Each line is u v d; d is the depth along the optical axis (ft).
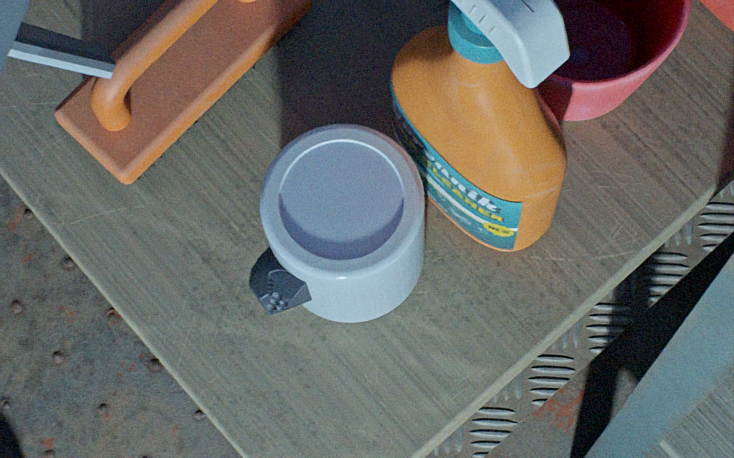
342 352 2.793
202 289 2.833
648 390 3.527
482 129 2.383
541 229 2.759
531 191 2.496
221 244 2.855
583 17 2.927
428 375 2.777
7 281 5.779
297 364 2.789
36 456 5.595
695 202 2.851
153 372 5.668
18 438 5.615
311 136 2.561
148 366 5.675
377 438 2.749
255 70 2.947
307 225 2.524
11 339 5.717
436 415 2.757
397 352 2.790
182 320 2.818
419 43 2.484
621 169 2.872
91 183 2.895
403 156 2.547
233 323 2.814
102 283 2.841
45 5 2.998
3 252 5.810
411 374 2.778
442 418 2.755
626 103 2.907
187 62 2.814
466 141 2.449
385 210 2.527
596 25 2.923
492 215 2.616
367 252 2.509
